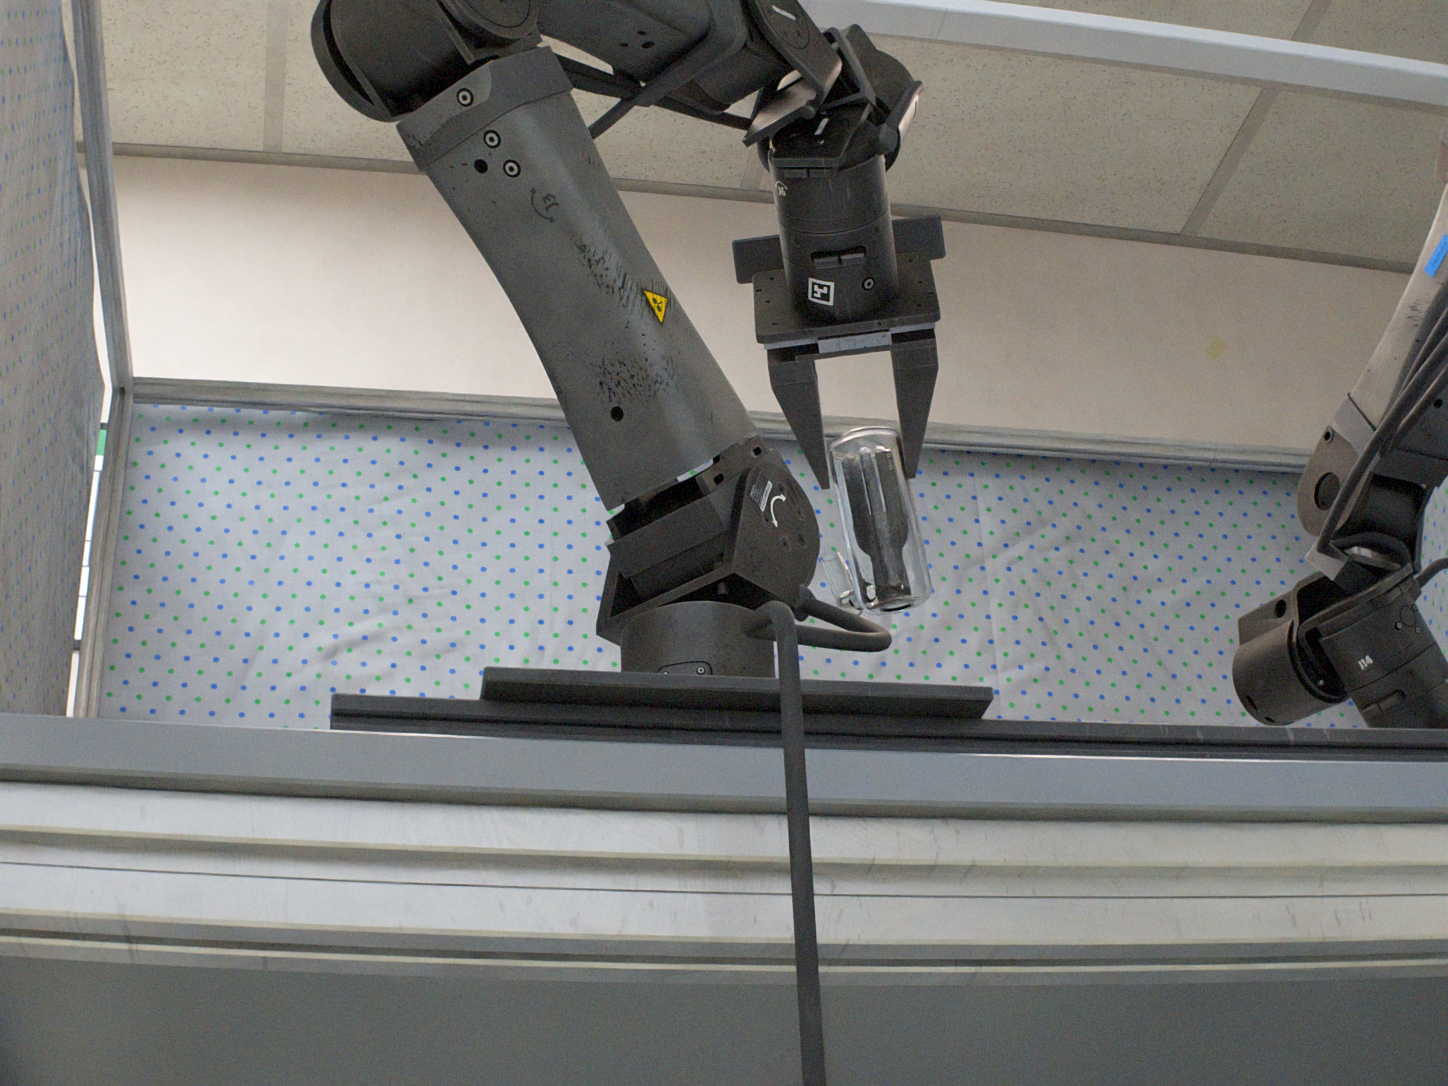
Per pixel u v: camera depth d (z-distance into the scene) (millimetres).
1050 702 2004
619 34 1014
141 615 1881
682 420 879
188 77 2447
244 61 2431
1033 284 2737
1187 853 780
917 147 2634
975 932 749
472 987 922
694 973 761
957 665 2007
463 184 887
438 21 853
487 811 739
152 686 1848
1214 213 2770
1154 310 2758
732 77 1084
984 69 2512
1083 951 763
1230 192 2731
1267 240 2825
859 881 764
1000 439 2113
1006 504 2109
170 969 892
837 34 1140
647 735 772
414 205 2604
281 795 729
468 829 735
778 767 757
